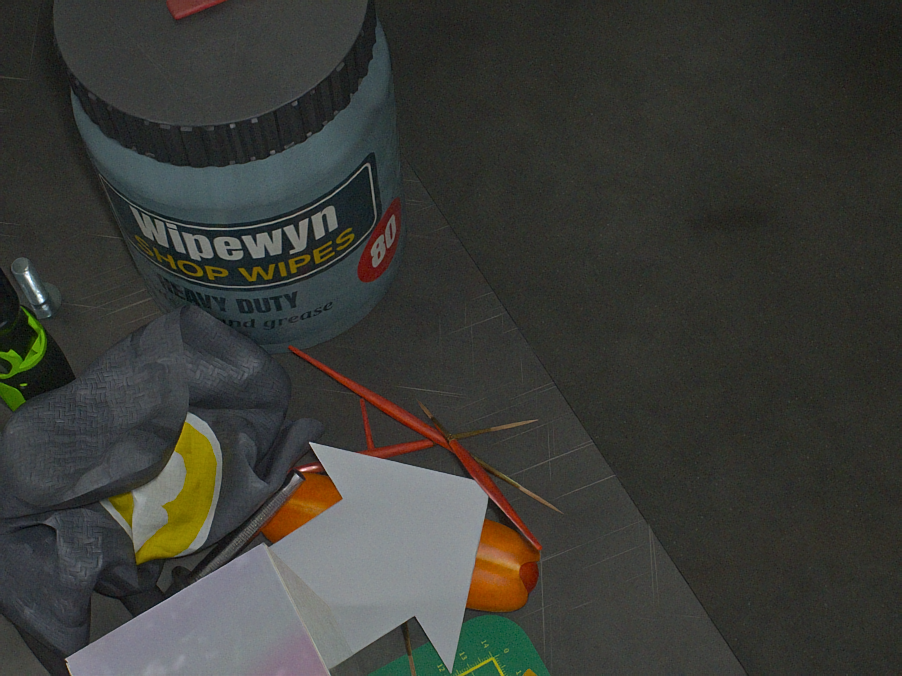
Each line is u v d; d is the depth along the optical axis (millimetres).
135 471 675
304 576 751
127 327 845
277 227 712
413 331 840
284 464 747
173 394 744
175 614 652
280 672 630
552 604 767
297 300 779
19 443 733
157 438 702
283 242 725
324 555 750
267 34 662
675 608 764
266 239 719
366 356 834
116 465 679
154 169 684
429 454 806
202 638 644
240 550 756
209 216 696
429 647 754
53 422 739
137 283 858
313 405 821
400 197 807
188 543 742
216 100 646
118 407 747
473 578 737
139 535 761
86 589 707
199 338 789
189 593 655
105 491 680
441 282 854
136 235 750
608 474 798
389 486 745
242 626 643
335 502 757
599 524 786
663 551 778
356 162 711
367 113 703
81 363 836
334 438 812
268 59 656
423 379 826
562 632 760
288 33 662
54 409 743
